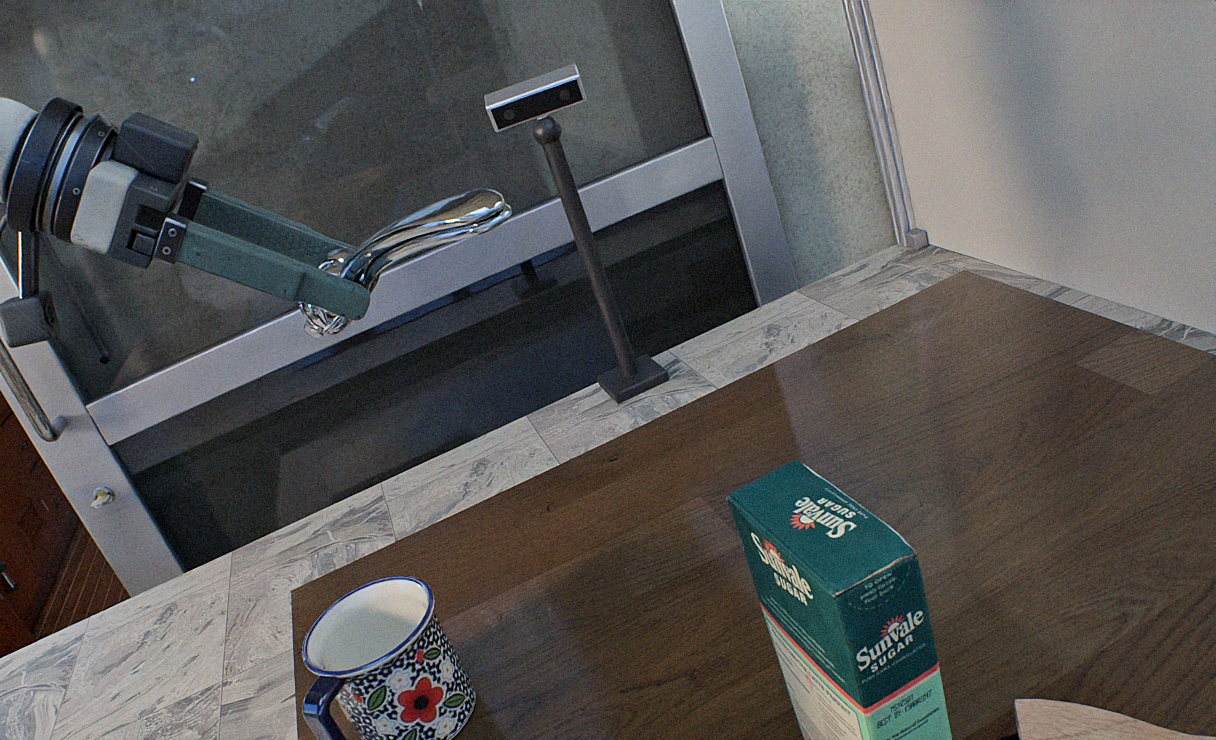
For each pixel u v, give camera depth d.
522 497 0.829
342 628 0.607
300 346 1.052
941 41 0.862
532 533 0.771
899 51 0.931
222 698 0.701
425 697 0.563
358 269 0.474
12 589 2.634
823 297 1.001
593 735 0.547
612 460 0.835
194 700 0.710
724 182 1.156
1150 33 0.635
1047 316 0.804
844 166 1.245
